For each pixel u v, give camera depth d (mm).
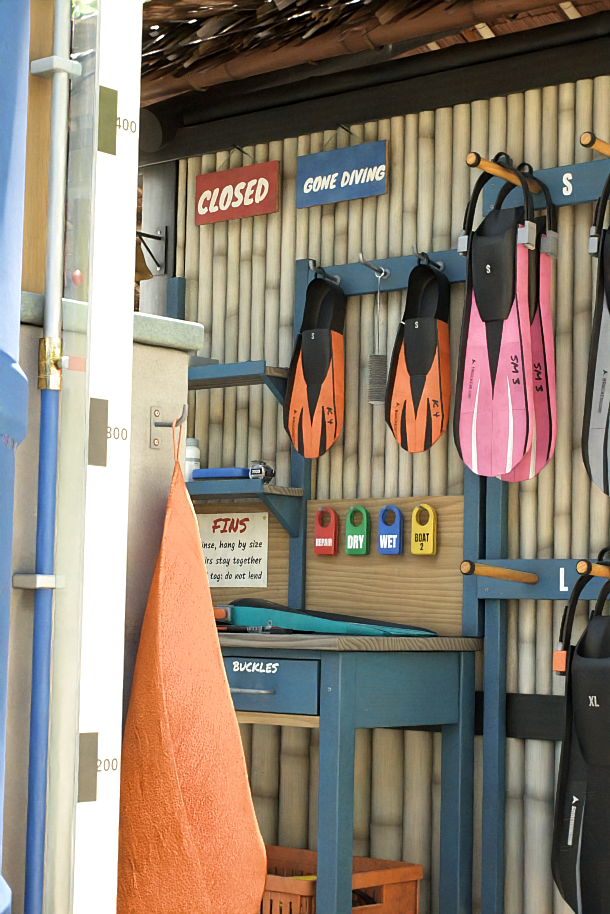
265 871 2347
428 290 4004
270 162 4362
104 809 1171
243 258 4450
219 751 2315
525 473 3717
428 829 3992
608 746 3427
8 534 1153
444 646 3791
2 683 1142
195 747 2306
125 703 2291
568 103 3883
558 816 3488
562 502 3815
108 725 1176
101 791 1169
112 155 1198
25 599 2178
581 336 3816
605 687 3422
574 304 3837
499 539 3854
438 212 4080
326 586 4164
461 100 4053
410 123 4150
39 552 2155
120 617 1187
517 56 3965
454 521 3949
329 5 3780
